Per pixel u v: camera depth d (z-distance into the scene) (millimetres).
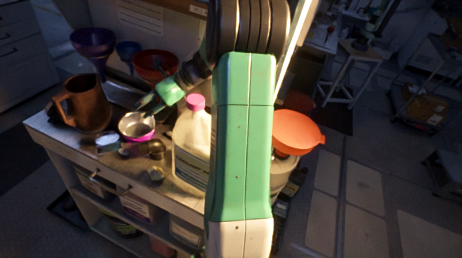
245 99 294
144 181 712
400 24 4043
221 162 300
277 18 278
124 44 850
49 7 3710
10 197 1541
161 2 561
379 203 1929
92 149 768
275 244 1551
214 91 324
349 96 2814
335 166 2155
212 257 311
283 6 282
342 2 3994
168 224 1094
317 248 1590
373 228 1757
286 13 280
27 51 1977
